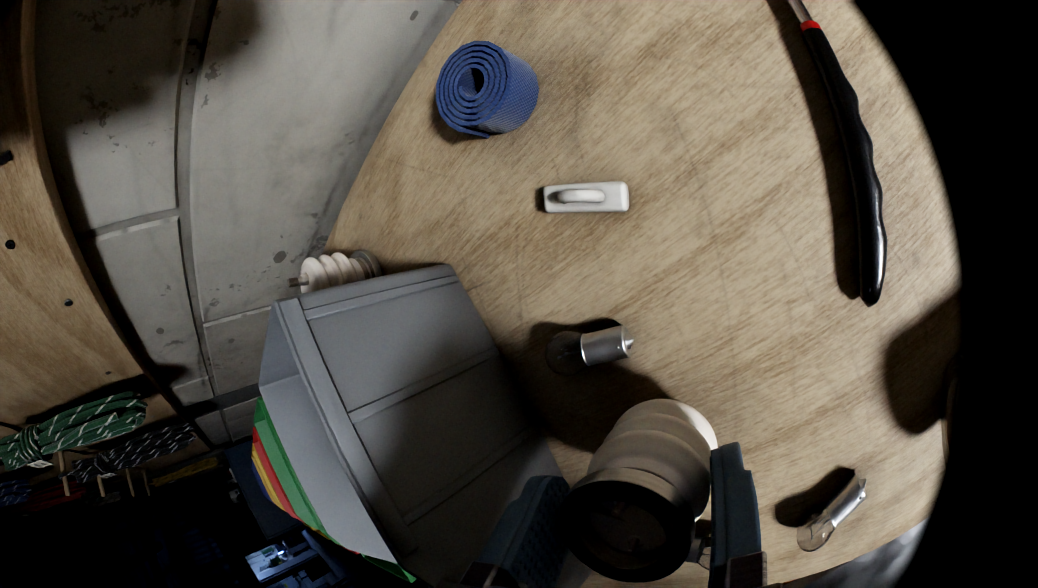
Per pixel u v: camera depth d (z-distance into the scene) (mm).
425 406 168
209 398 682
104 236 184
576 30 111
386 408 156
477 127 156
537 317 185
